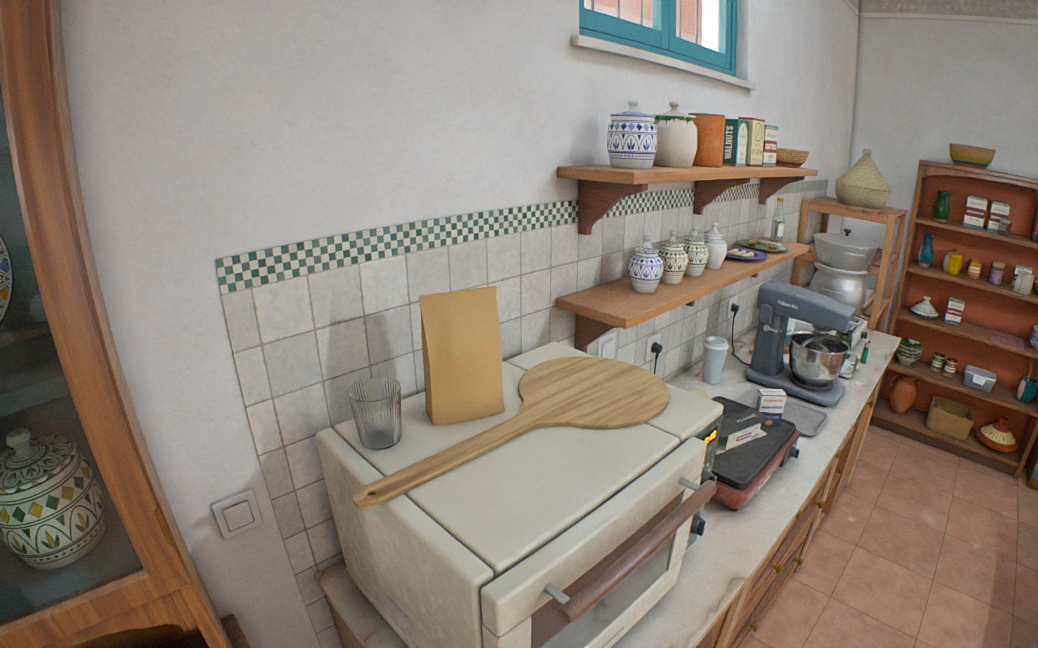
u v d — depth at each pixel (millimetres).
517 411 921
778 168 1649
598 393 963
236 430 831
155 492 493
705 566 1021
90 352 401
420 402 955
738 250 1805
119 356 666
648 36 1366
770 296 1720
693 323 1874
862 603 1796
